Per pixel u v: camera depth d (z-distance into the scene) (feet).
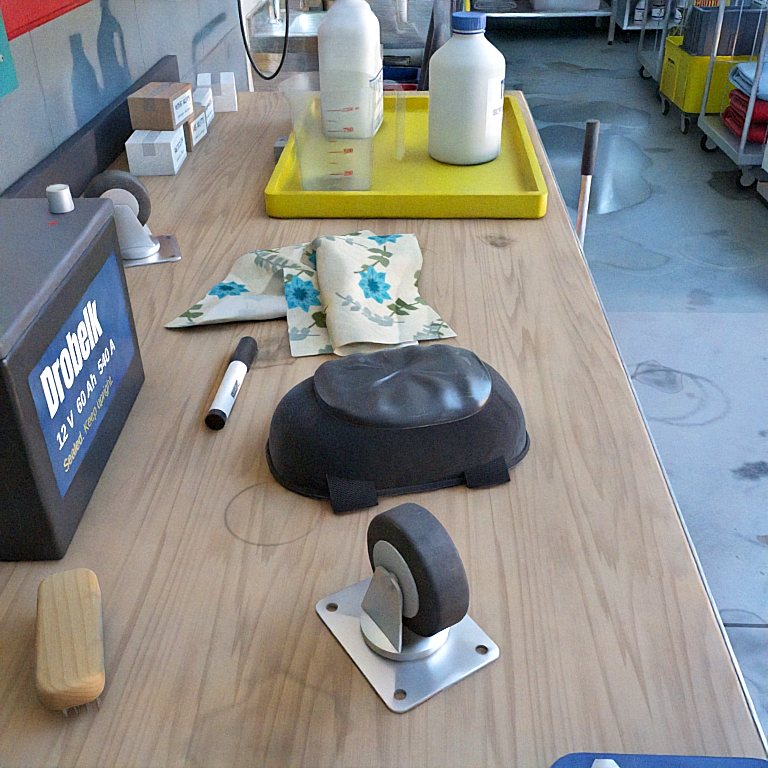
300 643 1.753
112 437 2.296
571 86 17.431
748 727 1.573
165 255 3.378
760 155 11.895
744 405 7.668
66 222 2.153
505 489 2.155
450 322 2.899
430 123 4.174
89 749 1.555
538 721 1.590
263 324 2.907
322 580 1.900
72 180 3.891
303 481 2.132
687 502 6.571
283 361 2.699
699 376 8.087
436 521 1.566
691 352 8.462
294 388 2.254
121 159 4.438
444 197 3.617
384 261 3.018
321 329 2.858
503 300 3.030
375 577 1.654
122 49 4.718
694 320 9.014
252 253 3.254
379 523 1.611
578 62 19.247
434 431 2.103
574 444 2.309
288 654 1.729
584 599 1.842
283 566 1.939
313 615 1.815
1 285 1.852
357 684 1.666
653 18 21.236
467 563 1.938
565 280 3.158
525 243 3.449
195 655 1.731
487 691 1.648
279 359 2.710
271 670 1.697
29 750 1.555
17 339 1.718
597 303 3.000
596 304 2.993
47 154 3.793
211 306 3.009
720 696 1.630
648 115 15.562
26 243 2.044
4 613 1.833
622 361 2.681
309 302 2.941
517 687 1.654
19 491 1.844
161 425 2.413
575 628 1.775
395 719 1.598
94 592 1.734
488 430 2.143
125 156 4.479
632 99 16.511
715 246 10.612
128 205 3.269
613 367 2.639
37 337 1.819
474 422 2.130
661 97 16.298
